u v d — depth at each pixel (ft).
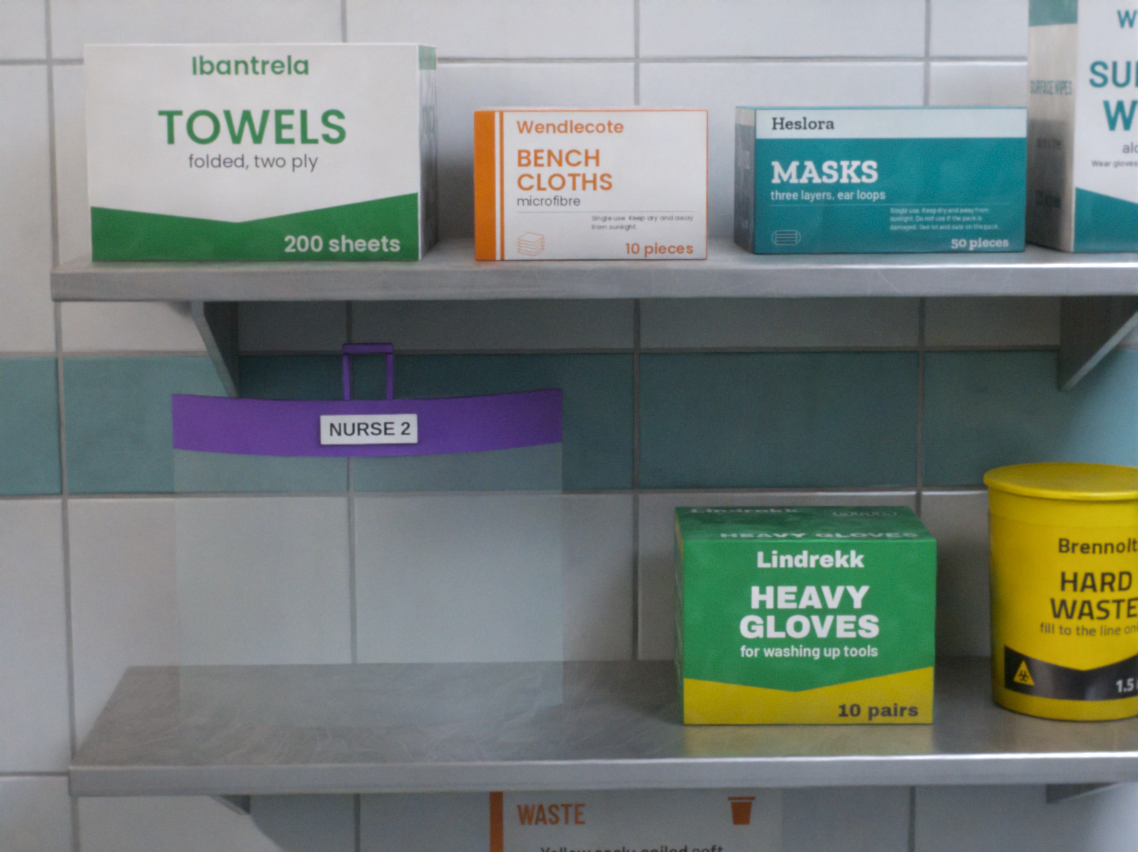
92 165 4.671
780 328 5.426
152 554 5.454
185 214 4.682
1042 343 5.454
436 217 5.126
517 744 4.822
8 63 5.284
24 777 5.522
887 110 4.790
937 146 4.805
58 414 5.400
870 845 5.615
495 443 4.941
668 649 5.527
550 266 4.571
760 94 5.346
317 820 5.560
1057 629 4.946
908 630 4.926
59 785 5.525
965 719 4.996
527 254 4.679
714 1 5.313
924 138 4.802
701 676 4.941
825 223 4.817
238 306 5.376
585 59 5.327
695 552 4.902
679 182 4.663
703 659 4.936
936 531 5.509
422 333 5.400
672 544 5.491
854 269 4.587
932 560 4.904
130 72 4.643
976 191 4.823
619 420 5.445
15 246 5.340
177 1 5.272
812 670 4.939
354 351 4.830
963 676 5.351
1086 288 4.608
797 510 5.233
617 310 5.408
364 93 4.641
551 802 5.565
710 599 4.917
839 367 5.444
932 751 4.762
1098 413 5.481
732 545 4.900
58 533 5.439
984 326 5.442
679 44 5.324
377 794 5.555
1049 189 4.965
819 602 4.917
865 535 4.949
